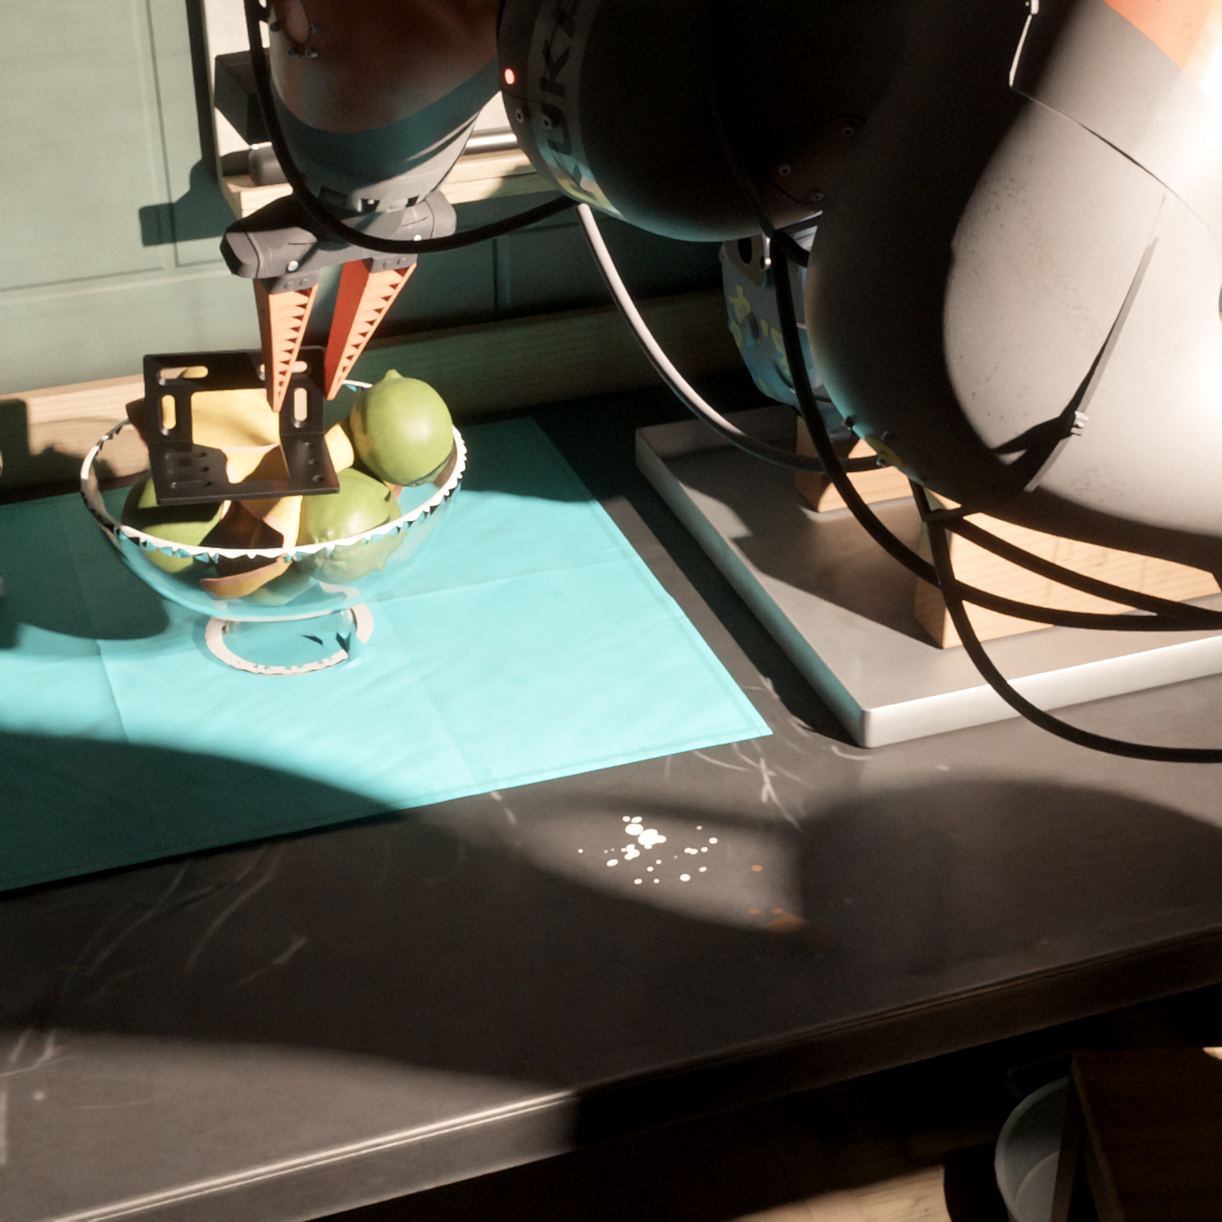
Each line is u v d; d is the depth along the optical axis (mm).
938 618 1438
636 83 863
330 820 1290
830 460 887
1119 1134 1282
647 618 1479
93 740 1361
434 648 1448
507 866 1259
